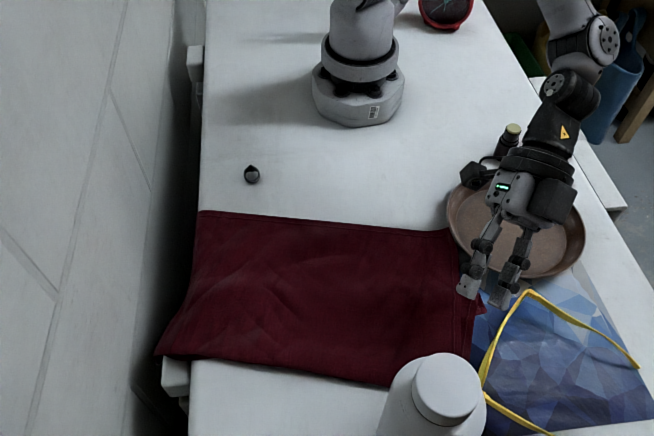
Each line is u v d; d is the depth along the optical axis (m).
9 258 0.371
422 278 0.628
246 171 0.729
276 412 0.532
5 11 0.400
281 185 0.726
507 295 0.505
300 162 0.755
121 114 0.667
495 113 0.826
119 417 0.561
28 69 0.427
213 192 0.717
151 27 0.885
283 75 0.883
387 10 0.716
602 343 0.582
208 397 0.541
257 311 0.598
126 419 0.582
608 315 0.603
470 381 0.332
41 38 0.457
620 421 0.529
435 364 0.339
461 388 0.329
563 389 0.549
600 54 0.477
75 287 0.477
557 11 0.484
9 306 0.366
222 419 0.527
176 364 0.578
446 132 0.797
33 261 0.405
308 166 0.750
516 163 0.479
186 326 0.592
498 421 0.527
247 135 0.789
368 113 0.781
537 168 0.468
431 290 0.610
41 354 0.404
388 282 0.623
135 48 0.768
